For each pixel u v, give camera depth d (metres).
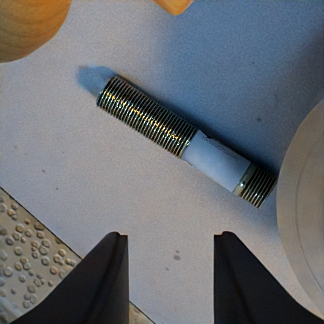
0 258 0.323
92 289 0.082
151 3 0.223
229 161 0.235
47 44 0.251
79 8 0.236
